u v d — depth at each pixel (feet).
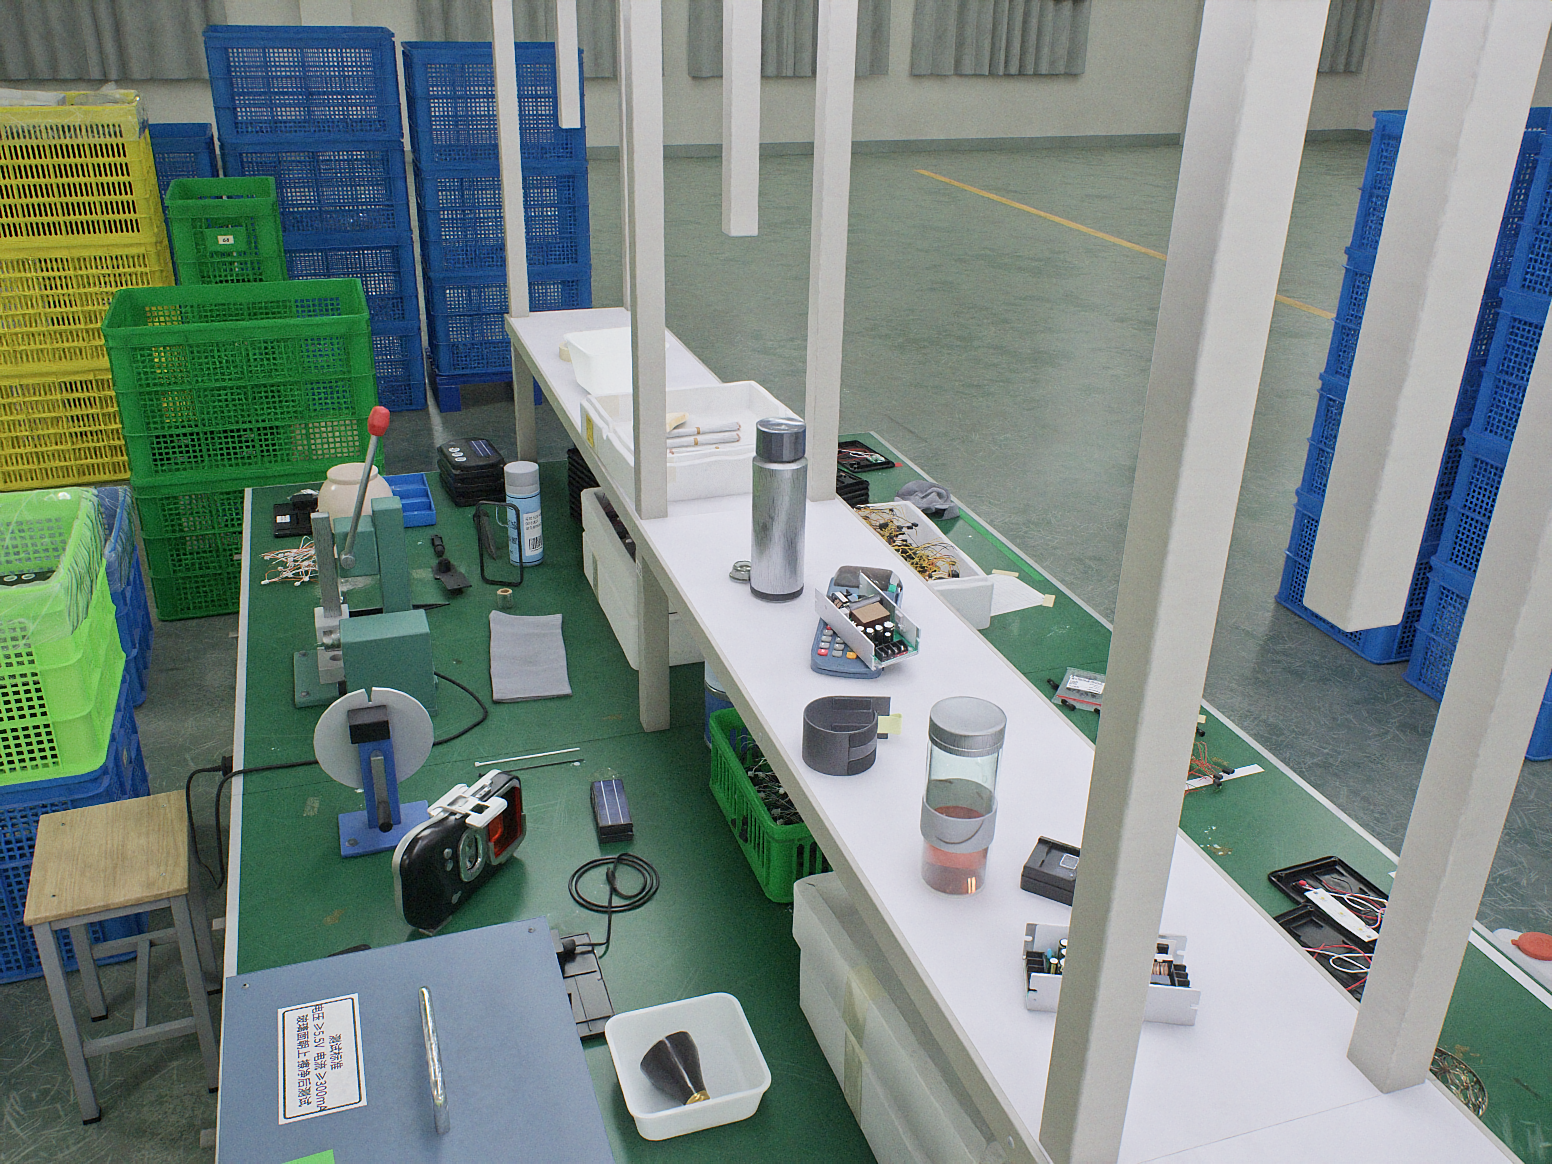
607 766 6.519
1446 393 2.358
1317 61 2.007
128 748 9.176
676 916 5.519
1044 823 4.172
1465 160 2.166
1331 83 49.610
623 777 6.435
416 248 29.401
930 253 30.078
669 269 28.025
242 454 13.037
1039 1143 3.048
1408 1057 3.173
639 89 5.513
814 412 6.378
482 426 18.648
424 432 18.368
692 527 6.250
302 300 18.092
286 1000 3.506
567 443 18.084
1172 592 2.345
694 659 7.462
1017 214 34.839
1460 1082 4.495
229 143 17.055
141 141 15.592
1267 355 22.848
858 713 4.556
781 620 5.400
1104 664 7.566
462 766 6.493
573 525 9.225
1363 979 4.880
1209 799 6.370
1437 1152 3.051
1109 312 25.402
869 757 4.400
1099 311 25.458
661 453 6.210
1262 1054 3.311
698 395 7.511
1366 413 2.408
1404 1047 3.150
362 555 6.904
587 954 5.257
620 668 7.408
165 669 12.278
